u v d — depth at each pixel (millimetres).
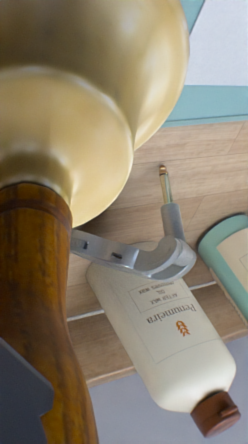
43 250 102
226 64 360
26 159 118
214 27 331
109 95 125
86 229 428
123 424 483
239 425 516
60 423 74
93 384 489
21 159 118
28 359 80
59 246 106
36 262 100
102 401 492
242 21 337
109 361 499
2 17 133
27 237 103
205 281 592
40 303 93
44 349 84
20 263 99
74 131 122
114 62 135
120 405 494
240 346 580
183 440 489
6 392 56
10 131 120
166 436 487
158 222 467
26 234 103
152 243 480
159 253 375
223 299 590
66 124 121
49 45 125
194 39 331
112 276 451
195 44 334
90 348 502
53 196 113
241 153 450
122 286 445
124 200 424
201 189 461
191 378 404
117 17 143
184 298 449
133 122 137
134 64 145
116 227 444
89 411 82
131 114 135
